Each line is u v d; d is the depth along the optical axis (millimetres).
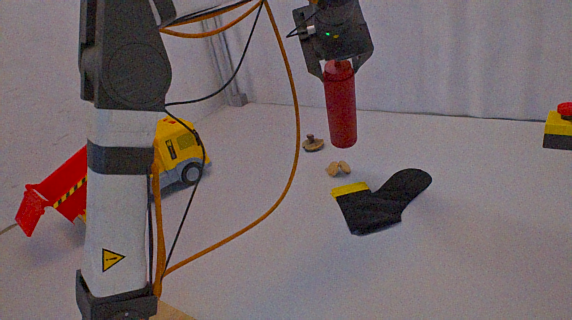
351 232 695
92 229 412
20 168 935
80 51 402
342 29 574
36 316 658
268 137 1116
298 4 1113
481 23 882
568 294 510
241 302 602
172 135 887
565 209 646
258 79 1339
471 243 619
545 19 820
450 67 967
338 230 706
